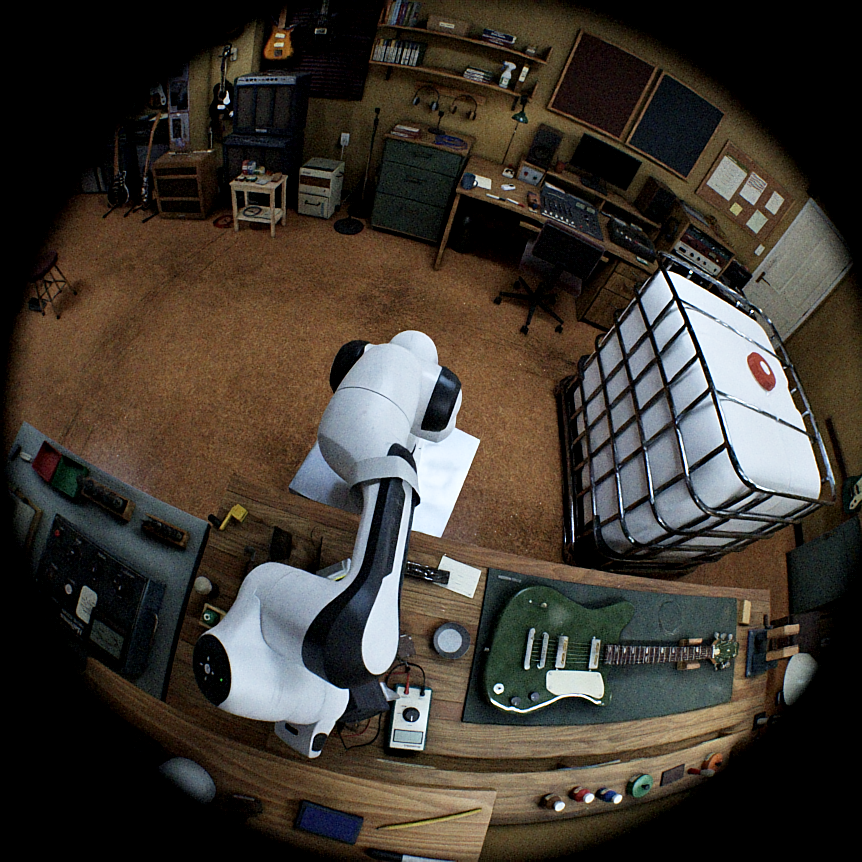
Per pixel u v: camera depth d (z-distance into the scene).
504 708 0.741
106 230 2.386
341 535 0.917
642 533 1.502
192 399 1.903
